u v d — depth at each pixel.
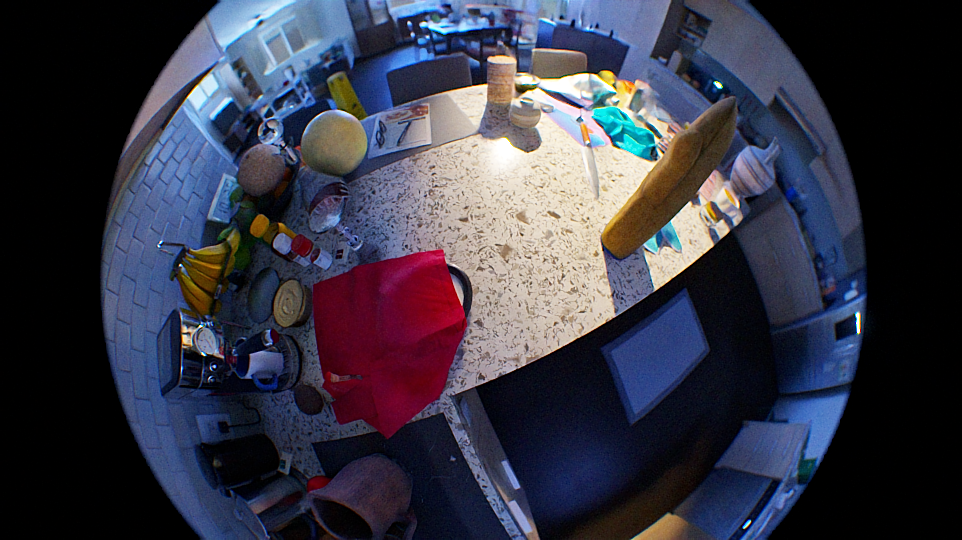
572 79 0.628
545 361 1.234
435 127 0.597
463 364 0.386
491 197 0.502
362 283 0.424
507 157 0.548
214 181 0.357
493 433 0.932
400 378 0.370
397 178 0.527
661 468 0.926
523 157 0.549
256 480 0.204
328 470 0.297
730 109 0.102
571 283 0.435
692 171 0.206
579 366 1.219
